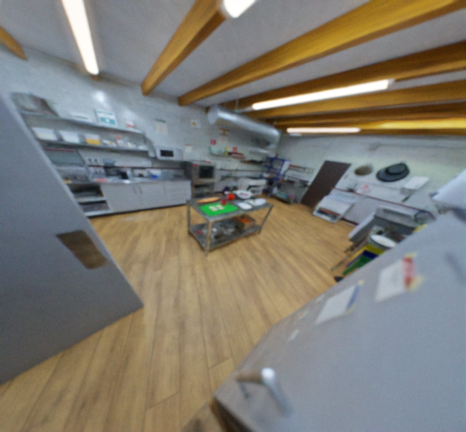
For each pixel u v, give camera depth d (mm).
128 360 913
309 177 4157
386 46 843
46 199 446
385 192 3002
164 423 728
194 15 766
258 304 1371
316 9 692
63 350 907
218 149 3478
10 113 324
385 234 1771
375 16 623
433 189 2515
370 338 216
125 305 1038
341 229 3276
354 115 1902
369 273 427
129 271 1507
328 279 1796
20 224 442
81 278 685
